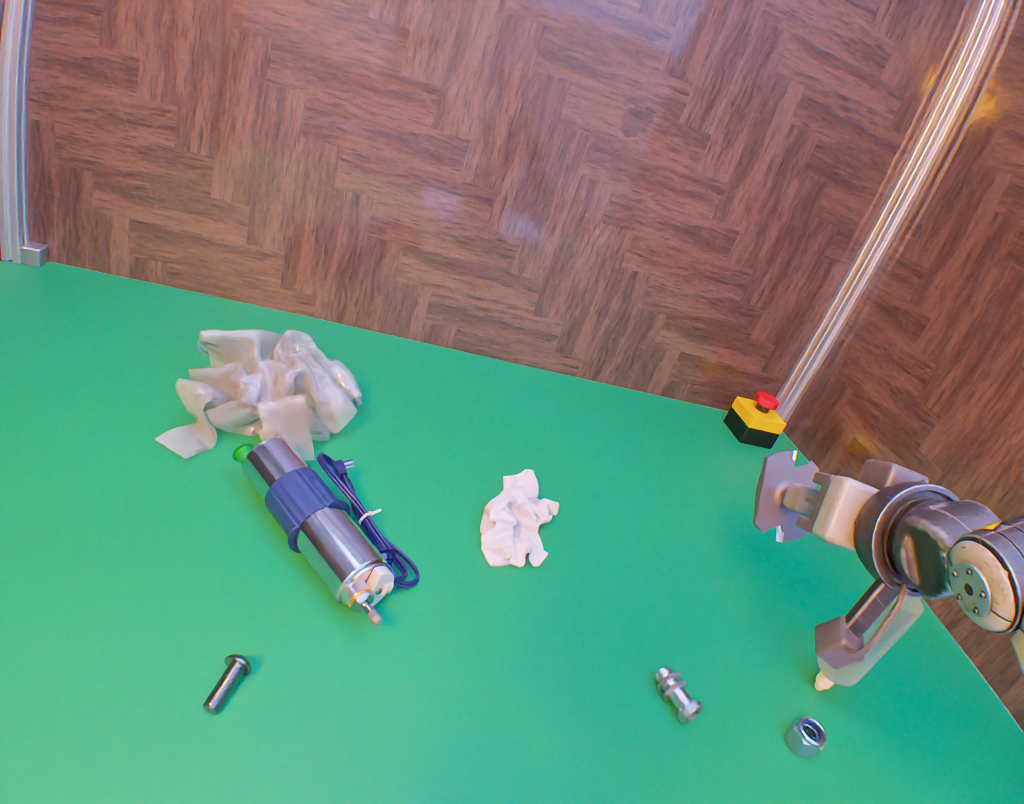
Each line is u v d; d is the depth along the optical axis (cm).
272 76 72.7
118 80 70.0
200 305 83.5
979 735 56.3
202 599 44.8
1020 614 19.9
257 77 72.5
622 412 96.0
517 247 88.9
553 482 73.1
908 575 26.5
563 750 43.5
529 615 53.9
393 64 73.9
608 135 81.8
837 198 90.3
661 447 89.8
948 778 50.3
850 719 53.9
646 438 90.8
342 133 77.6
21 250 76.8
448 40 73.1
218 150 76.6
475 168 82.2
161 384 65.6
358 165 80.1
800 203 90.1
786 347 104.2
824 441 99.7
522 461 74.9
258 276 86.5
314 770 36.8
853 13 75.6
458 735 42.1
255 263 85.4
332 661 44.0
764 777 46.0
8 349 61.7
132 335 71.8
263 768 35.8
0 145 69.0
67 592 41.1
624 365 102.2
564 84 77.6
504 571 57.6
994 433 70.5
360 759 38.4
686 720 48.4
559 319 96.1
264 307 88.9
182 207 79.8
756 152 85.2
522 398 89.5
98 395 60.5
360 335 90.7
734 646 58.3
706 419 104.0
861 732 52.8
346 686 42.6
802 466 43.0
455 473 68.5
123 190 77.4
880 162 87.7
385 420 73.3
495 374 93.6
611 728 46.3
